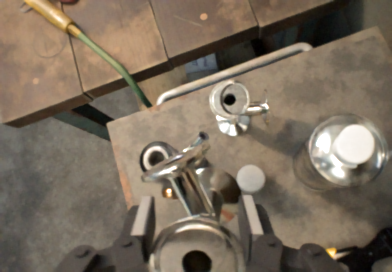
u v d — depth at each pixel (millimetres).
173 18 595
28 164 1583
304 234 443
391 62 474
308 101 478
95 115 841
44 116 634
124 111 1556
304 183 435
